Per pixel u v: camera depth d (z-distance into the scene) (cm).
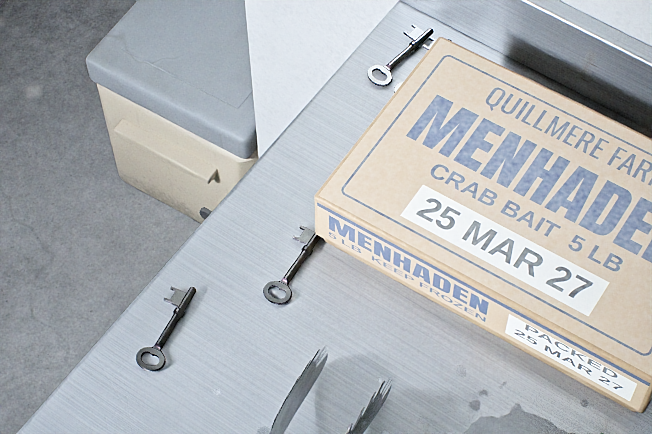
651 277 101.3
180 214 217.2
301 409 103.4
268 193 113.8
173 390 104.3
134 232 215.5
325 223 107.5
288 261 110.3
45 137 225.4
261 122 161.3
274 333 106.8
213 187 203.6
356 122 117.6
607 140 108.0
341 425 102.7
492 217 104.2
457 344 106.2
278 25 143.6
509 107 109.8
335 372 105.0
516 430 102.3
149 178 213.7
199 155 198.3
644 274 101.5
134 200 218.7
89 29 237.6
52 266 212.3
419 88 110.9
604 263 102.0
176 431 102.5
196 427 102.7
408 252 103.3
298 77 148.8
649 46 111.5
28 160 223.0
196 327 107.2
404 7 124.4
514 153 107.4
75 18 238.9
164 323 107.4
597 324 99.3
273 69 150.8
